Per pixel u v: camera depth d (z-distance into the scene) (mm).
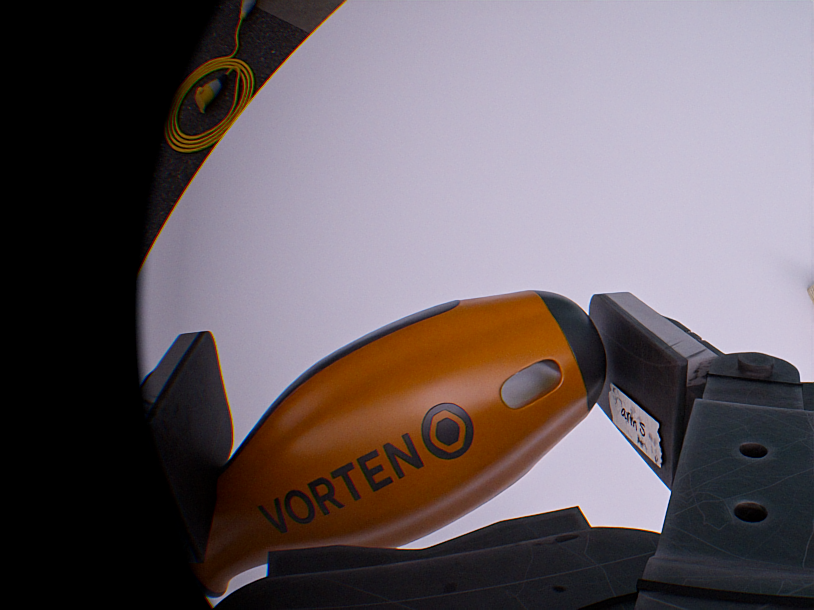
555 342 87
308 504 59
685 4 442
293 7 981
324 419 62
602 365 95
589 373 91
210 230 196
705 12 451
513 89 334
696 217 374
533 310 89
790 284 395
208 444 53
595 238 332
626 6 408
